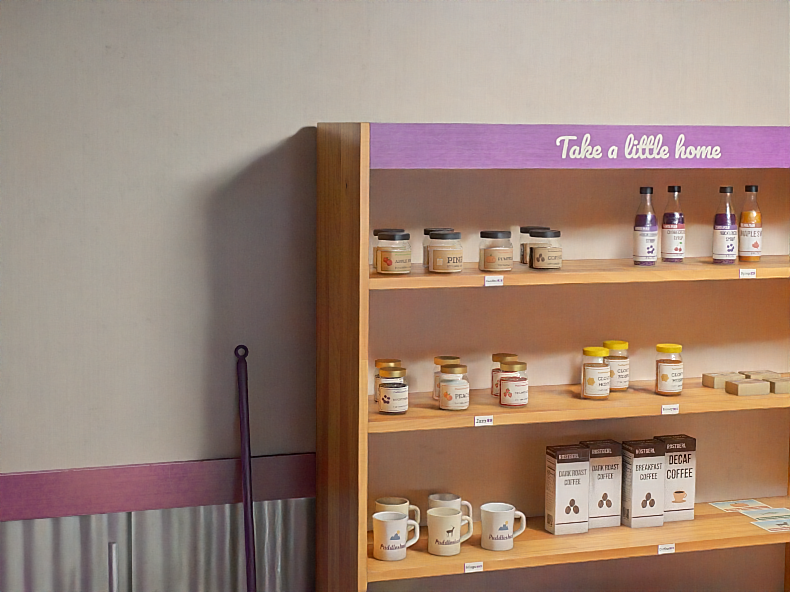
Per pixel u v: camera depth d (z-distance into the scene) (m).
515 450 3.778
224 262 3.506
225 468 3.542
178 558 3.535
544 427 3.798
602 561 3.895
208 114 3.457
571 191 3.752
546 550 3.507
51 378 3.401
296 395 3.600
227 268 3.510
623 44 3.790
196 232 3.477
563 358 3.795
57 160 3.354
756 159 3.540
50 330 3.389
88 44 3.350
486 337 3.718
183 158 3.448
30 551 3.419
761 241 3.742
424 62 3.618
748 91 3.925
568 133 3.370
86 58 3.352
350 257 3.299
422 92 3.625
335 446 3.449
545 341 3.773
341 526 3.422
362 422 3.280
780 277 3.602
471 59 3.658
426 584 3.735
